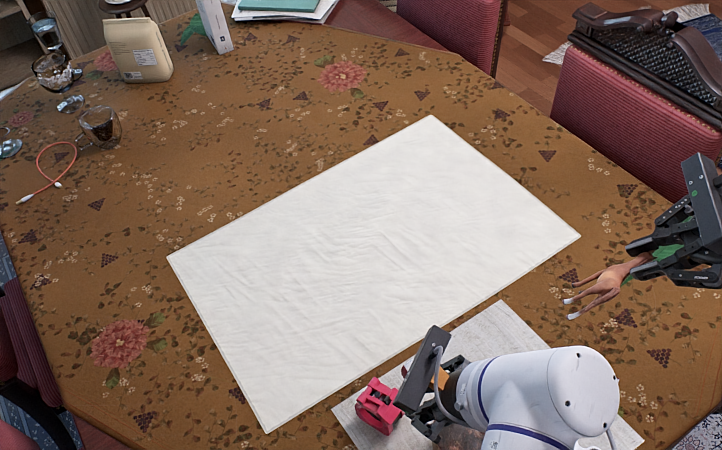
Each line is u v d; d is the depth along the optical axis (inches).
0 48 121.14
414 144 64.93
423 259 55.54
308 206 60.97
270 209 61.24
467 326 50.83
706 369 46.54
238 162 66.00
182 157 67.41
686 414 44.59
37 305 56.66
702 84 54.02
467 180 60.97
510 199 58.88
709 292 50.57
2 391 61.10
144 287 56.81
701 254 32.37
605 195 58.03
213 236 59.79
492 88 69.25
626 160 61.82
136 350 52.69
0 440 48.69
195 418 48.28
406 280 54.31
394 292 53.65
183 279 56.89
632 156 61.08
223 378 50.19
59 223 63.04
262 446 46.33
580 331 49.57
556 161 61.38
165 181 65.32
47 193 66.01
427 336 37.12
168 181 65.27
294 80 73.94
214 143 68.31
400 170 62.76
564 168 60.69
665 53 56.52
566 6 132.16
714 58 54.17
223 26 76.70
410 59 74.20
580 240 55.12
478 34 74.12
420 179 61.70
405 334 50.97
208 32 79.74
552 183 59.64
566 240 55.24
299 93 72.29
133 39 72.11
